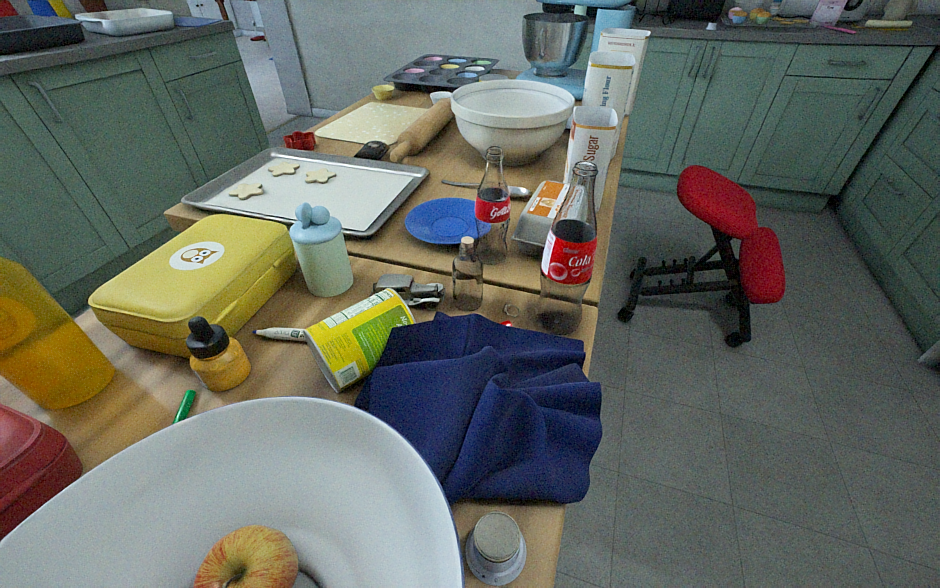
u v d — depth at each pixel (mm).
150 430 430
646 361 1689
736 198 1548
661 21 2326
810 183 2430
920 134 1960
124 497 314
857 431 1465
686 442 1424
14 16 1716
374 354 444
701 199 1465
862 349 1749
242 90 2371
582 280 476
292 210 773
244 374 474
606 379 1621
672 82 2331
